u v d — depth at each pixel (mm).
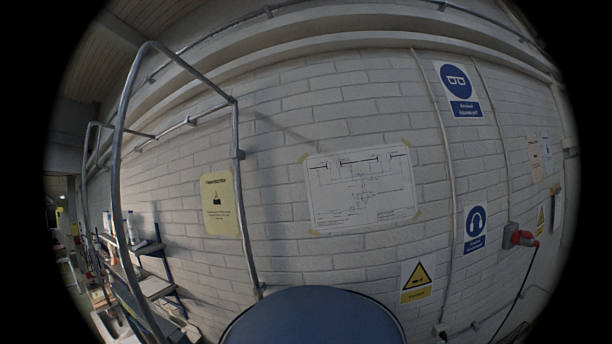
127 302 230
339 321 265
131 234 612
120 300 229
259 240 636
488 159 492
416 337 489
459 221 510
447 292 477
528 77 392
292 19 532
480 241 476
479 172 501
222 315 655
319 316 284
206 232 680
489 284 436
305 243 607
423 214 542
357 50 612
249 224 646
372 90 595
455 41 465
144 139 823
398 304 529
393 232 558
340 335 225
